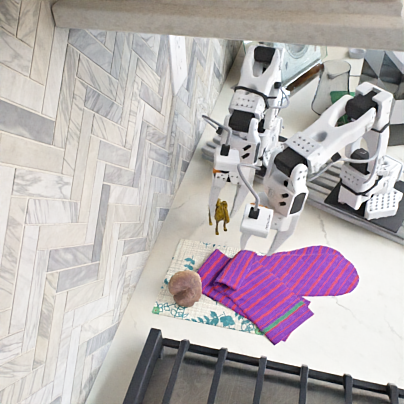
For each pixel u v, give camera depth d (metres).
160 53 0.704
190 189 0.924
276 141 0.930
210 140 1.045
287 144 0.612
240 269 0.745
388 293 0.724
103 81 0.528
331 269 0.758
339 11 0.366
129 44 0.586
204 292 0.732
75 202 0.505
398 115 0.944
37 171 0.425
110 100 0.555
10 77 0.367
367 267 0.764
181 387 0.618
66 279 0.510
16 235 0.406
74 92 0.469
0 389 0.417
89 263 0.565
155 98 0.711
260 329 0.681
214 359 0.645
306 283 0.739
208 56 1.010
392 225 0.782
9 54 0.362
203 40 0.947
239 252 0.777
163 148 0.790
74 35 0.453
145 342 0.620
